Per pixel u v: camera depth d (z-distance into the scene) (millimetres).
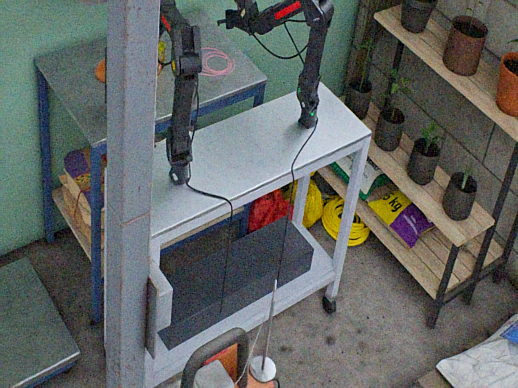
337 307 3474
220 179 2650
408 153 3556
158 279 1511
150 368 2768
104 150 2796
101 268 3127
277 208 3557
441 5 3664
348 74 4322
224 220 3438
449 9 3631
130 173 1297
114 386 1588
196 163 2687
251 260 3118
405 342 3395
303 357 3262
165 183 2597
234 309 3046
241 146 2784
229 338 1757
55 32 3032
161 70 3074
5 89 3012
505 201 3633
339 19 4082
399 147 3577
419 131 3980
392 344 3377
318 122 2944
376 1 3885
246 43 3729
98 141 2748
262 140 2824
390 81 3971
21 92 3065
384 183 3817
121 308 1452
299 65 4056
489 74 3417
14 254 3413
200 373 1814
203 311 2918
